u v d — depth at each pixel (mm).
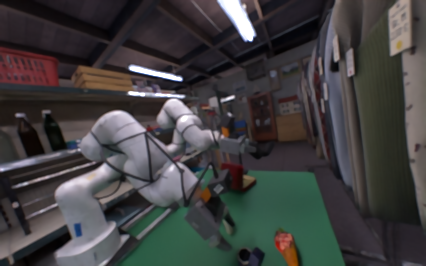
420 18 137
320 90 556
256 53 4119
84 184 405
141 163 311
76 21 1894
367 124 284
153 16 2140
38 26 1894
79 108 1216
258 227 437
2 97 821
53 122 1073
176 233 487
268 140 4353
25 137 953
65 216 376
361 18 292
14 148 910
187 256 392
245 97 4404
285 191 588
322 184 1633
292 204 504
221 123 474
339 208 1241
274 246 366
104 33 2178
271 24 3011
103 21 2036
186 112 547
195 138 476
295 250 323
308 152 2715
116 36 2127
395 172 273
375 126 275
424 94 148
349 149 363
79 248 384
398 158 266
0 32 1861
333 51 353
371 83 267
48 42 2196
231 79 4534
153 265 387
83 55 2682
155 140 345
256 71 3921
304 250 341
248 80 4254
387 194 286
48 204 1002
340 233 1019
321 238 361
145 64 3538
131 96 1379
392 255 641
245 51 4032
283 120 3604
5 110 899
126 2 1829
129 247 439
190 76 5118
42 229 773
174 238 467
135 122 347
